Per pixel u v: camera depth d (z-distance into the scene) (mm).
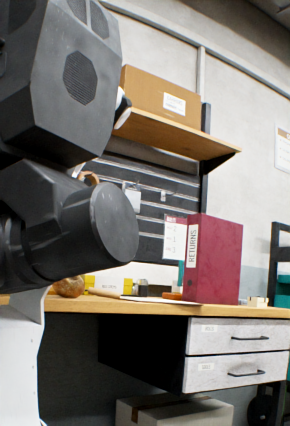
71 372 1752
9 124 491
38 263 519
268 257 2391
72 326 1732
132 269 1781
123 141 1766
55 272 527
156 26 1770
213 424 1641
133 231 531
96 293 1132
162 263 1957
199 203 1989
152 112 1507
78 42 504
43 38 448
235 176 2174
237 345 1331
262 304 1470
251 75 2176
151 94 1495
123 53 1706
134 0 1695
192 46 1921
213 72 2018
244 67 2095
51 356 1692
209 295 1380
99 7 552
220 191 2121
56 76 486
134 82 1443
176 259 1944
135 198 1689
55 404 1724
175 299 1530
